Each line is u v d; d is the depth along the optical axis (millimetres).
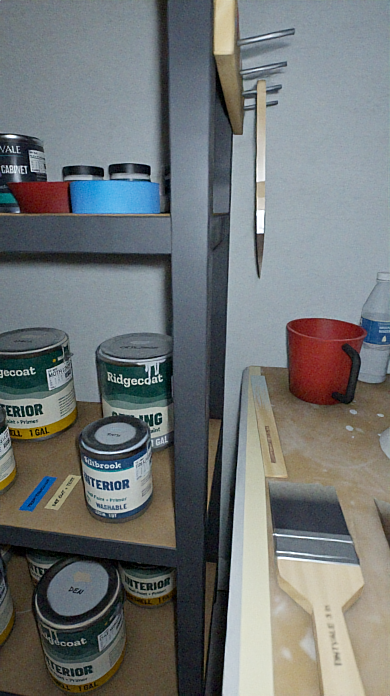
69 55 710
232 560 374
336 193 725
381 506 414
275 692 260
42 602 705
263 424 586
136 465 554
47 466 700
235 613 318
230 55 334
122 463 540
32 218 401
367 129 682
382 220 729
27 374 724
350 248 755
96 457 534
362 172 707
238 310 831
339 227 745
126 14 674
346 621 306
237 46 388
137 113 727
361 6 623
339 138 693
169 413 736
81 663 697
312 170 718
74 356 928
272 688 261
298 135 701
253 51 667
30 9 692
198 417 453
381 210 724
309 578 327
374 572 348
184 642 597
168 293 840
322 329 717
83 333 904
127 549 546
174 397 448
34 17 696
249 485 460
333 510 404
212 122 360
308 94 677
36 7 690
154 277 833
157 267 824
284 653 283
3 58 727
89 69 713
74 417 838
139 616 876
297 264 780
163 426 735
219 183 694
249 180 739
